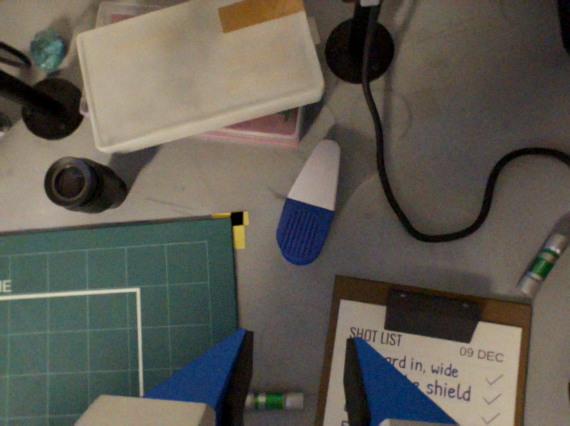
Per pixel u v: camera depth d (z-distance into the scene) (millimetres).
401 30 324
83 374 319
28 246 335
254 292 314
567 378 284
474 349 288
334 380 296
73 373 320
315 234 274
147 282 321
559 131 302
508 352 285
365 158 316
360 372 85
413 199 309
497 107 309
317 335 306
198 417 59
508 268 296
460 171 307
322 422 295
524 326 287
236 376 82
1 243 338
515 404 283
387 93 319
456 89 314
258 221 320
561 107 304
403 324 291
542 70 308
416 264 303
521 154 299
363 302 301
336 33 322
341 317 300
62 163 281
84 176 279
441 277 300
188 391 71
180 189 329
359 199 313
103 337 320
